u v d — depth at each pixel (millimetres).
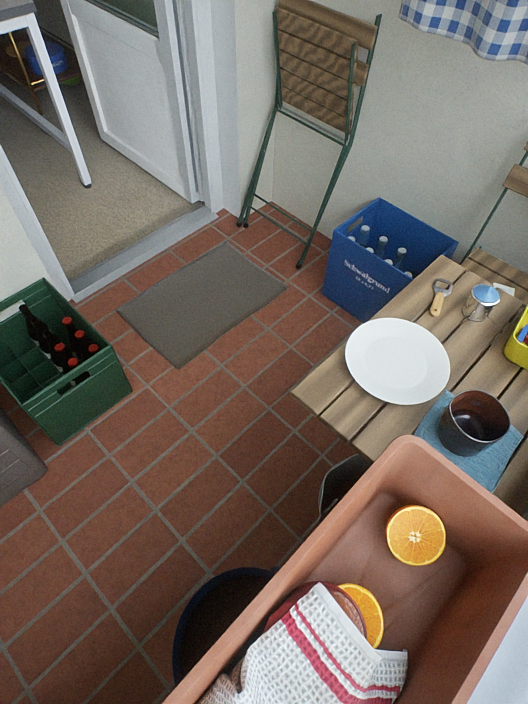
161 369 1652
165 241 2022
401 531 544
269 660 422
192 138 1912
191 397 1590
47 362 1529
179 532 1334
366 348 829
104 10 1764
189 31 1553
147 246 2000
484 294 838
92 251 1988
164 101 1850
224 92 1699
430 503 546
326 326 1788
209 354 1696
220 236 2067
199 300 1836
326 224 2040
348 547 565
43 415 1318
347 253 1620
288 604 441
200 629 1050
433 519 541
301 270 1959
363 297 1703
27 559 1280
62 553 1292
